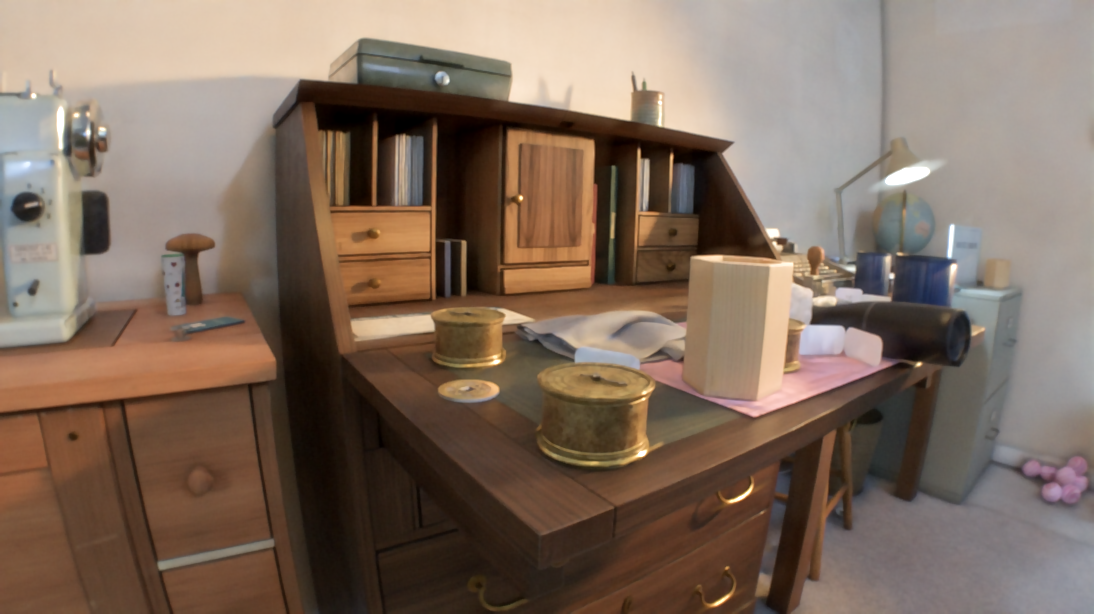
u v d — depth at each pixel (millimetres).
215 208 772
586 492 257
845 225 1967
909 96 1981
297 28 796
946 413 1549
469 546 598
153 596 402
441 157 962
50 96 430
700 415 361
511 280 854
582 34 1130
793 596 1091
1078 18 1412
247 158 789
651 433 330
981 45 1707
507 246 841
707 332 390
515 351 516
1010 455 1732
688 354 423
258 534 457
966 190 1840
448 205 977
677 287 1002
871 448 1592
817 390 407
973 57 1741
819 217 1831
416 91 660
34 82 583
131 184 690
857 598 1132
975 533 1340
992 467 1745
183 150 728
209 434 422
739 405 375
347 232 700
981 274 1821
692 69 1346
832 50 1772
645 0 1220
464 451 298
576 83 1140
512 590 646
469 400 375
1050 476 1560
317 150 580
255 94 778
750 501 954
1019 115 1636
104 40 629
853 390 412
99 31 622
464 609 606
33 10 562
